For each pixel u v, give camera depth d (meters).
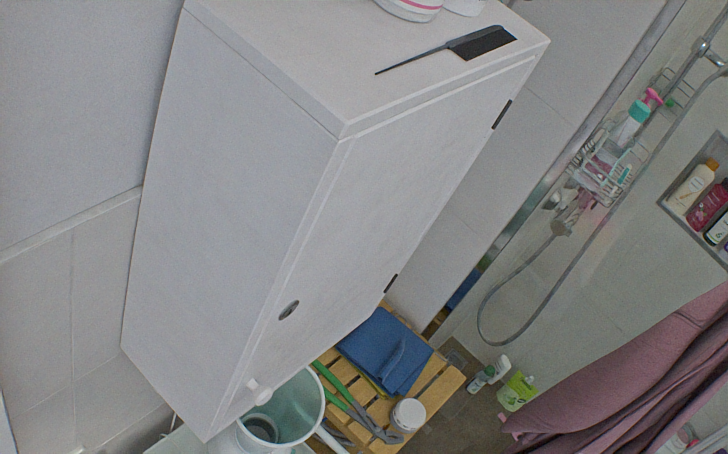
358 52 0.447
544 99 1.005
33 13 0.349
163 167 0.534
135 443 1.119
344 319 0.819
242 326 0.555
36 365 0.636
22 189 0.455
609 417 1.045
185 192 0.527
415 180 0.597
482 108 0.595
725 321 0.875
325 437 1.136
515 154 1.082
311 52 0.425
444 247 1.266
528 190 1.095
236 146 0.460
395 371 1.263
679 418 0.944
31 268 0.517
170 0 0.440
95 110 0.464
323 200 0.454
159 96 0.515
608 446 1.060
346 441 1.363
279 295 0.534
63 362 0.683
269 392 0.663
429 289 1.337
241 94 0.435
